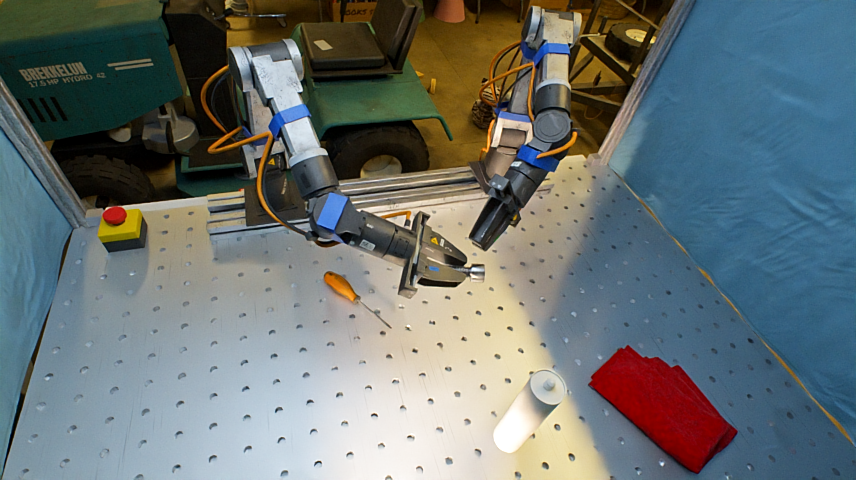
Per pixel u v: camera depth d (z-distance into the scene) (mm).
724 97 953
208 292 869
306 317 856
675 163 1098
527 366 839
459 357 836
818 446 798
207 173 2034
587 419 783
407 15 1843
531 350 863
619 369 830
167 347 784
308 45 1929
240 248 951
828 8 752
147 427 693
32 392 709
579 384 826
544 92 725
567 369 844
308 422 726
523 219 1114
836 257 790
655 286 1012
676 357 890
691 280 1038
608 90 2716
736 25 902
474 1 4391
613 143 1251
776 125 859
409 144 1989
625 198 1217
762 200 902
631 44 2770
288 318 850
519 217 753
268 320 842
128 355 766
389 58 2052
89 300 828
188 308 840
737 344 929
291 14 3707
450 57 3506
